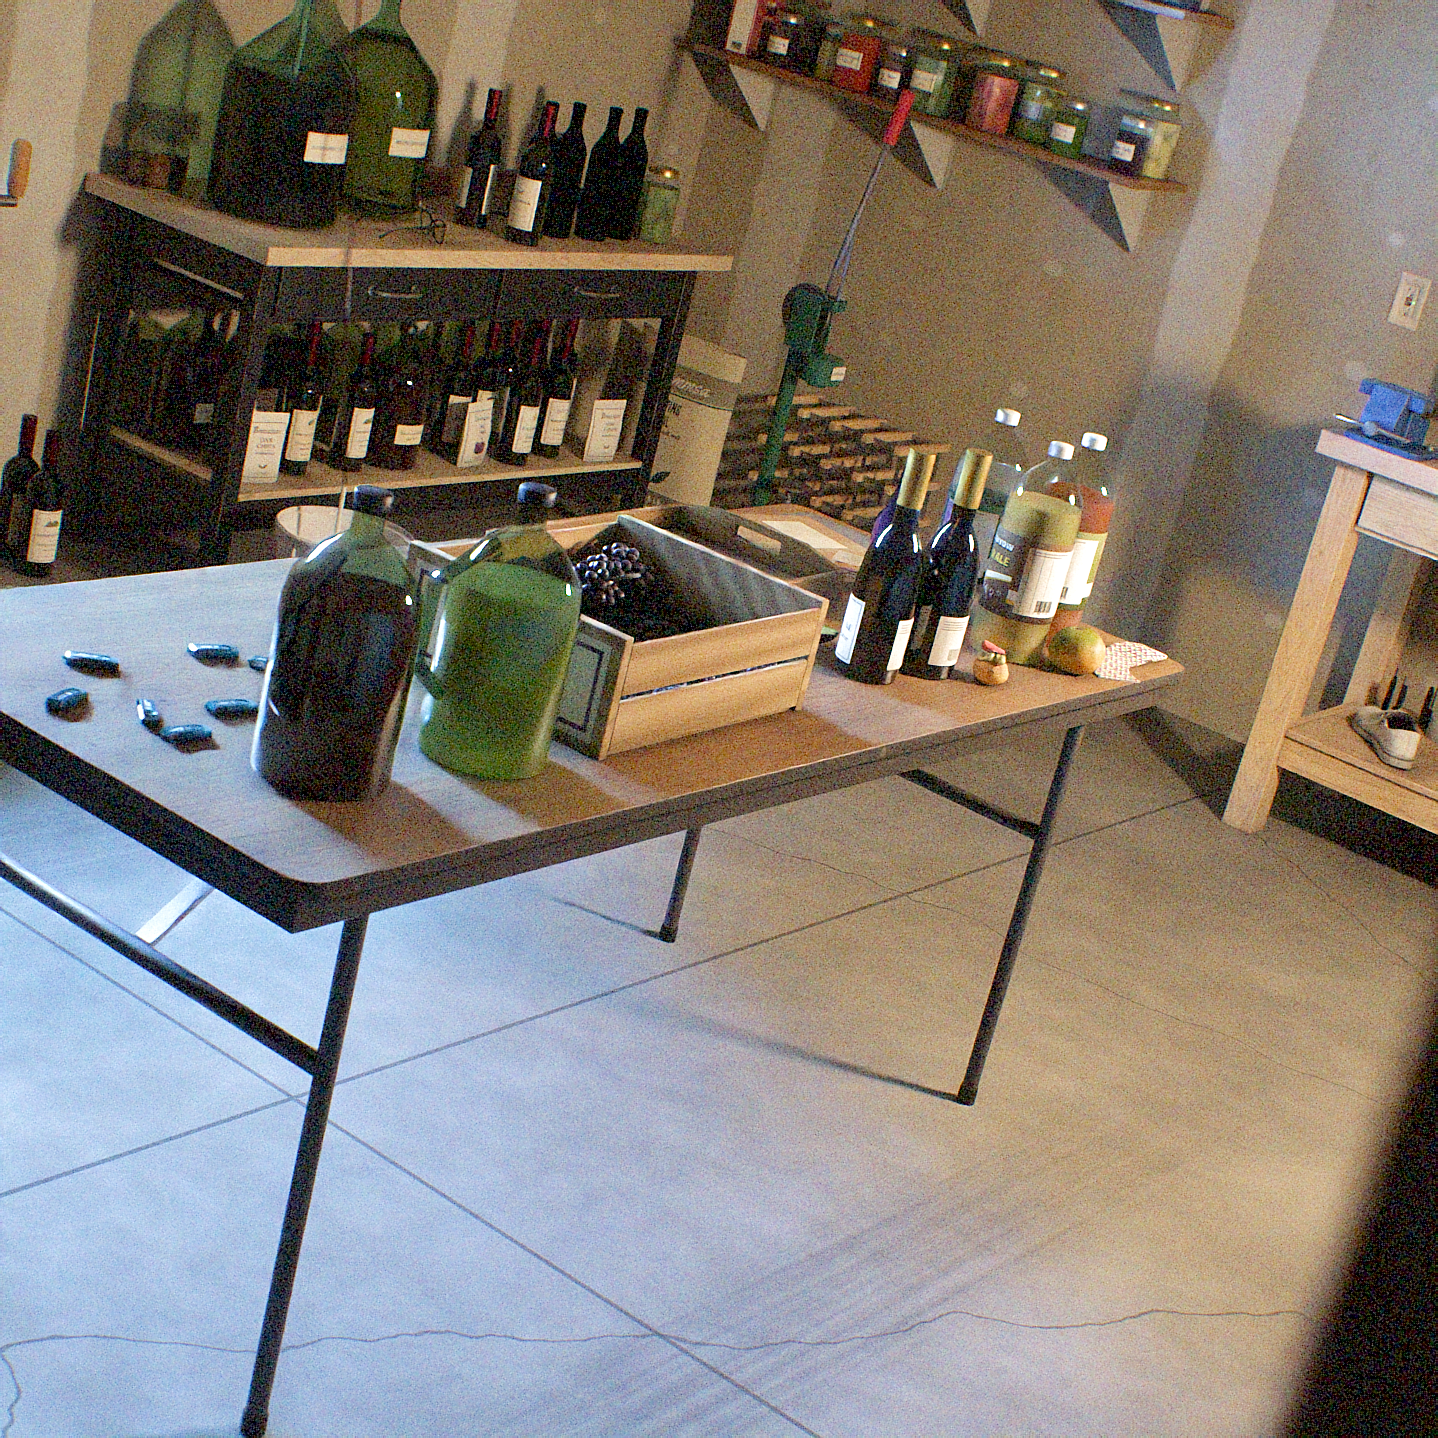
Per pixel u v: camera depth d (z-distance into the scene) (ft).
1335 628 19.796
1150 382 20.421
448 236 18.459
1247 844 18.164
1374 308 19.264
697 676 10.115
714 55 21.420
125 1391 9.552
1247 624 20.220
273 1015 12.520
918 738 10.926
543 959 13.798
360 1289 10.521
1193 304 20.114
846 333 22.024
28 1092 11.343
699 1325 10.852
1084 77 20.391
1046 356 20.931
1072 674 12.310
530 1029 13.008
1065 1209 12.545
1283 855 18.123
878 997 14.335
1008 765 18.563
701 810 9.975
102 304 17.883
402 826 8.772
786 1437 10.247
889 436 21.377
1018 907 12.984
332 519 17.579
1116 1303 11.819
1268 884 17.499
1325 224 19.396
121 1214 10.627
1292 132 19.448
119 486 18.895
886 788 17.521
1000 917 15.840
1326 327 19.504
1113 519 20.780
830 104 21.802
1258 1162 13.512
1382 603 19.175
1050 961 15.378
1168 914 16.545
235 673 9.754
